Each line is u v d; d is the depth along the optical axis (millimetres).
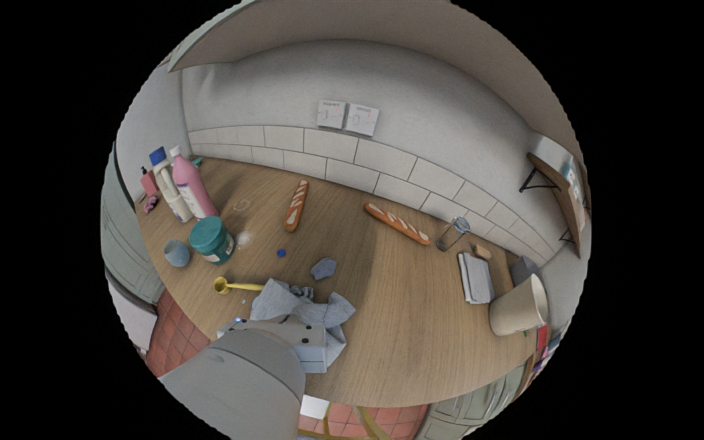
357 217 436
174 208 236
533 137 147
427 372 158
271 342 65
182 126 436
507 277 346
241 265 264
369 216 448
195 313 156
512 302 178
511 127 186
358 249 356
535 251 381
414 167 414
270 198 431
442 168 381
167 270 178
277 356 56
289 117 402
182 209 261
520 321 126
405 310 260
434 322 240
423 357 184
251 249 298
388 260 346
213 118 426
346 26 119
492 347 166
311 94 332
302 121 406
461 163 349
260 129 443
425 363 174
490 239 478
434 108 273
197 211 259
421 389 131
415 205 511
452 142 319
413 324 238
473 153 310
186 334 459
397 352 195
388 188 499
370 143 404
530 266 327
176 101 269
